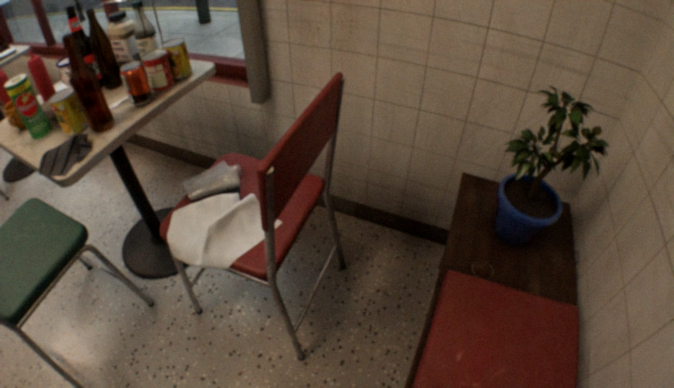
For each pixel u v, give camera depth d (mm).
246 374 1043
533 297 725
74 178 680
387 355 1090
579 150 641
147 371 1027
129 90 825
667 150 528
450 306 726
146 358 1061
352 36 1002
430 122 1084
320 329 1167
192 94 1468
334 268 1355
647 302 479
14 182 1755
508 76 875
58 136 787
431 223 1373
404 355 1086
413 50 952
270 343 1128
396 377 1031
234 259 821
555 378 578
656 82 599
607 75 735
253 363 1073
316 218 1547
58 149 693
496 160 1063
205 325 1171
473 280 772
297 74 1177
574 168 681
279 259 829
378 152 1255
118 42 969
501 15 780
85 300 1212
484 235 917
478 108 979
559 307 698
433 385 600
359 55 1035
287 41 1104
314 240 1458
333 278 1322
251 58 1130
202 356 1083
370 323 1180
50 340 1065
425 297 1247
